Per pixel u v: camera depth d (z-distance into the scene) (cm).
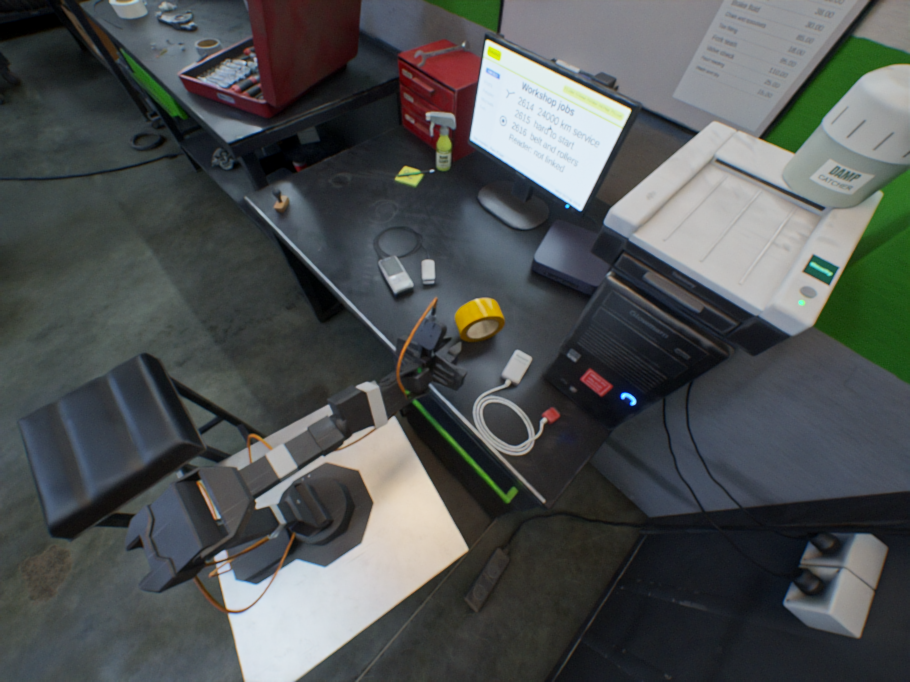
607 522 114.9
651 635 86.8
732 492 92.9
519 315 91.1
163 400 76.7
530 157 98.7
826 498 73.4
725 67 78.0
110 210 211.5
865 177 42.8
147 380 78.4
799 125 76.1
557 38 99.7
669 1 78.5
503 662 111.4
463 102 109.0
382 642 113.0
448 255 101.3
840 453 65.6
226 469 44.3
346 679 108.3
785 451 74.0
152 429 72.5
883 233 48.0
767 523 81.4
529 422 76.1
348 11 115.5
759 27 71.0
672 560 102.9
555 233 100.5
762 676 58.4
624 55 90.5
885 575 54.8
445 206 112.2
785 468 76.4
